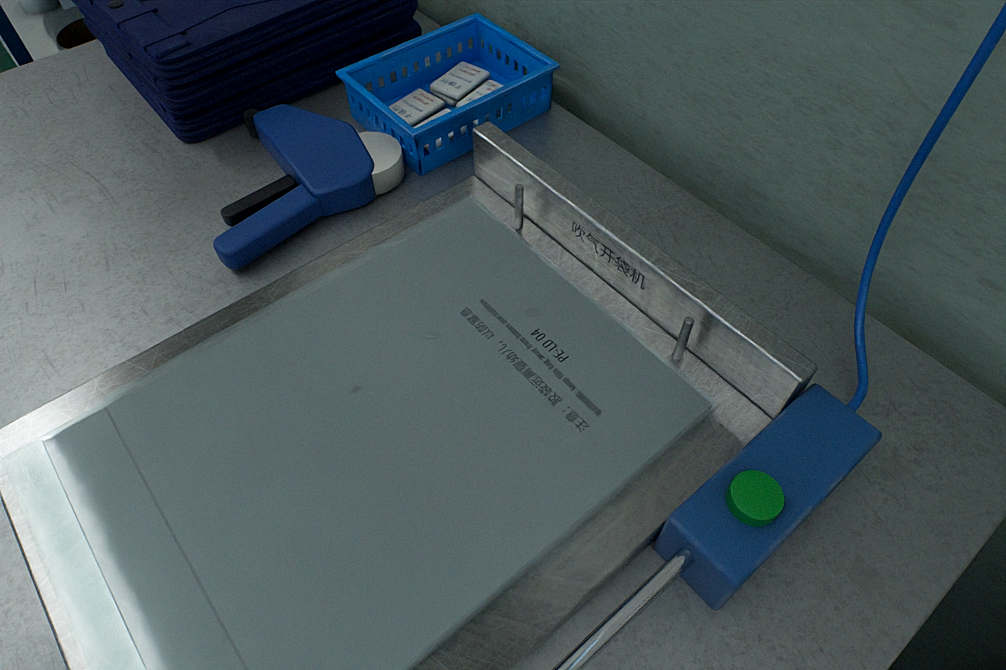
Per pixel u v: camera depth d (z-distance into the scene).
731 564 0.408
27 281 0.628
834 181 0.596
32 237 0.663
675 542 0.436
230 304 0.585
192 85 0.708
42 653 0.432
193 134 0.742
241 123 0.771
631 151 0.787
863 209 0.588
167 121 0.756
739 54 0.605
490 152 0.642
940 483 0.504
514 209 0.658
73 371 0.566
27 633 0.439
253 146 0.750
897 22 0.487
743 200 0.691
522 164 0.614
